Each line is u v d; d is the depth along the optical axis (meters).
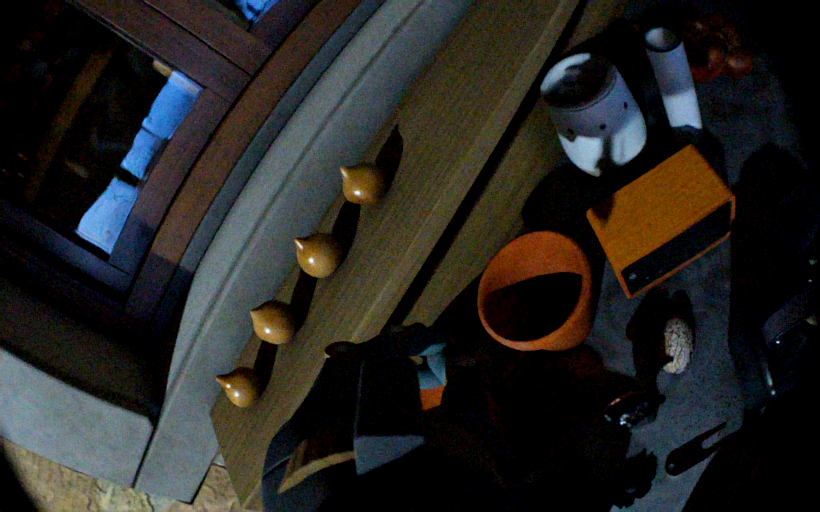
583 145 0.393
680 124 0.346
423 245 0.309
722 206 0.259
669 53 0.272
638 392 0.255
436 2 0.427
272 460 0.098
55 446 0.317
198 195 0.501
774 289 0.172
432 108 0.376
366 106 0.430
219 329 0.418
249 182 0.528
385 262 0.316
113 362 0.433
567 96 0.371
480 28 0.391
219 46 0.467
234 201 0.535
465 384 0.145
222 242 0.492
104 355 0.429
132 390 0.414
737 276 0.277
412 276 0.313
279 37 0.508
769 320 0.154
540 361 0.411
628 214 0.323
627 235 0.316
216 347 0.422
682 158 0.296
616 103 0.341
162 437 0.410
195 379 0.418
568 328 0.310
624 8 0.527
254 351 0.401
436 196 0.309
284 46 0.494
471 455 0.085
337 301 0.336
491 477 0.086
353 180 0.338
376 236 0.340
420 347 0.173
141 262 0.507
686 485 0.229
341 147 0.431
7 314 0.307
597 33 0.498
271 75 0.500
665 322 0.309
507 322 0.393
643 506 0.249
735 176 0.309
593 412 0.339
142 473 0.404
